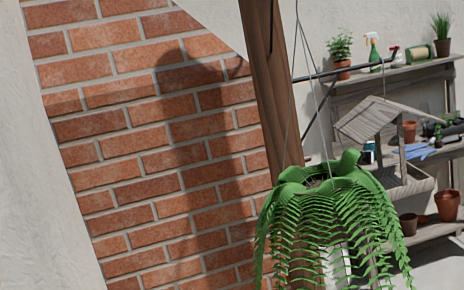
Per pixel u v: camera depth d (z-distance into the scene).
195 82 1.655
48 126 1.529
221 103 1.703
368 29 3.731
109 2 1.642
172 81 1.632
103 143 1.623
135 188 1.700
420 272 4.099
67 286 1.246
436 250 4.356
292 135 1.596
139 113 1.630
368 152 3.603
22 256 0.971
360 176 1.290
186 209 1.779
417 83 3.889
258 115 1.757
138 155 1.670
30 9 1.587
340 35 3.536
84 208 1.667
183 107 1.668
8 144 1.075
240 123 1.745
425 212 4.409
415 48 3.898
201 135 1.715
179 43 1.659
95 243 1.715
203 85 1.666
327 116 3.841
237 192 1.820
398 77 3.928
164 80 1.625
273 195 1.316
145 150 1.672
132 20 1.644
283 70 1.526
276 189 1.322
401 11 3.769
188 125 1.691
